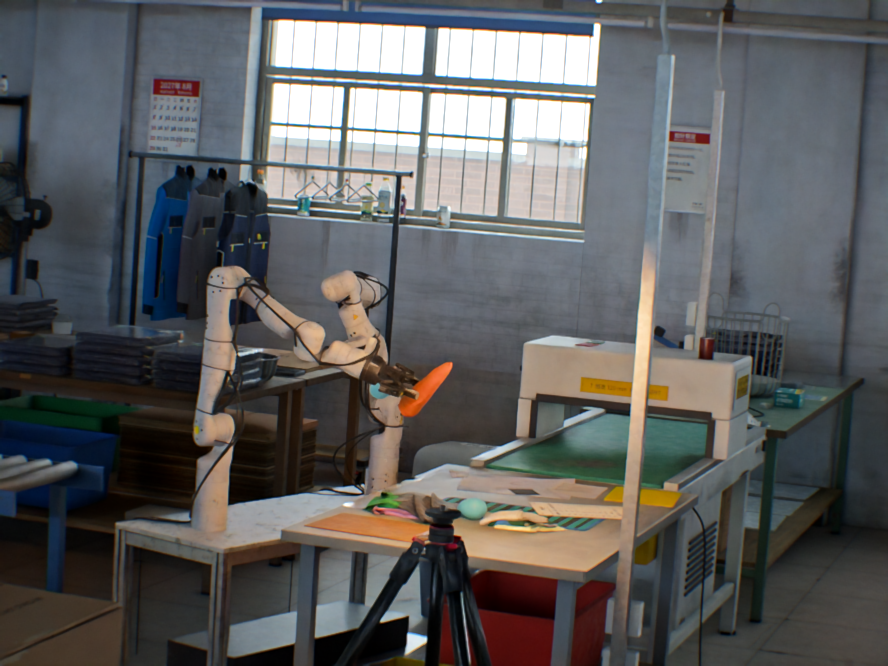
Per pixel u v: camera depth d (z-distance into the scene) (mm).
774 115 9999
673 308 10351
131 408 9257
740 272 10109
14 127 11464
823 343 10003
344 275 6053
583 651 6035
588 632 6049
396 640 6555
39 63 11251
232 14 10994
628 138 10361
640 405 5223
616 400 6996
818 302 9996
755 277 10087
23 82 11427
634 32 10311
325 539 5301
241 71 11000
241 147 11031
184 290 10367
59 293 11308
